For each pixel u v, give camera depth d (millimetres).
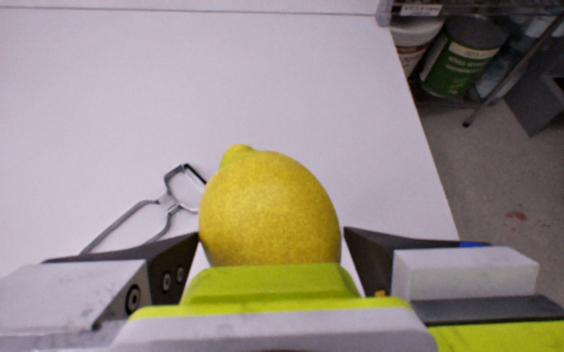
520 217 1130
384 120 406
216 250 131
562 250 1064
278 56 477
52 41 487
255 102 420
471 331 70
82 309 65
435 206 337
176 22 523
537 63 1298
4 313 65
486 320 73
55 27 508
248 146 152
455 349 65
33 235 309
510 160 1276
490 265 79
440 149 1302
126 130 388
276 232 122
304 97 428
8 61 458
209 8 539
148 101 417
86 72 448
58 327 60
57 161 360
